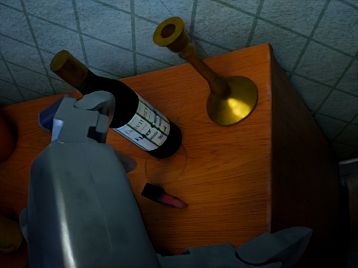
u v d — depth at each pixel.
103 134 0.186
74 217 0.116
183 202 0.552
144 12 0.693
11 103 1.055
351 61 0.742
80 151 0.150
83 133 0.173
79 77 0.499
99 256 0.107
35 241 0.127
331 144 1.045
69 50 0.810
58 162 0.139
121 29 0.736
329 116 0.919
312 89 0.831
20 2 0.706
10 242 0.640
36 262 0.125
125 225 0.121
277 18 0.669
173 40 0.500
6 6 0.720
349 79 0.790
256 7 0.654
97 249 0.109
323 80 0.801
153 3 0.672
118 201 0.129
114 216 0.122
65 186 0.127
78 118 0.189
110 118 0.235
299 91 0.841
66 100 0.210
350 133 0.984
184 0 0.659
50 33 0.771
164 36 0.530
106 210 0.123
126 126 0.553
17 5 0.714
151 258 0.115
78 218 0.116
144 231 0.125
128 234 0.118
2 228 0.635
